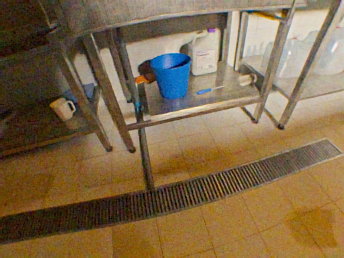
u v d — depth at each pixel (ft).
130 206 2.697
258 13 2.193
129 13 1.549
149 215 2.352
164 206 2.651
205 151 3.053
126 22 1.604
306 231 1.912
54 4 1.896
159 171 2.861
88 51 1.772
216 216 2.241
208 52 3.291
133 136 3.509
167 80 2.750
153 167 2.929
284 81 3.173
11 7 2.431
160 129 3.571
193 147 3.146
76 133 2.792
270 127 3.287
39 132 2.868
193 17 3.383
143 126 2.812
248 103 2.957
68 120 3.012
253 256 1.823
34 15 2.595
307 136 3.008
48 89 3.761
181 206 2.623
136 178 2.809
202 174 2.735
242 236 2.006
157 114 2.834
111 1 1.435
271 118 3.464
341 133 2.950
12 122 3.239
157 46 3.700
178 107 2.908
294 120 3.349
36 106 3.579
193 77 3.598
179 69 2.584
